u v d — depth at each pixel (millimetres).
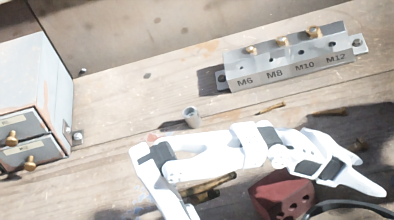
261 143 934
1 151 1323
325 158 965
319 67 1265
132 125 1340
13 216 1296
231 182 1180
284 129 986
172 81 1381
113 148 1320
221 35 1463
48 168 1344
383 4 1325
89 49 1485
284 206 1070
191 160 913
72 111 1420
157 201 934
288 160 936
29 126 1280
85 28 1448
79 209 1253
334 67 1265
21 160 1340
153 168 905
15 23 1438
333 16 1347
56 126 1316
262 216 1109
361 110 1187
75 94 1453
